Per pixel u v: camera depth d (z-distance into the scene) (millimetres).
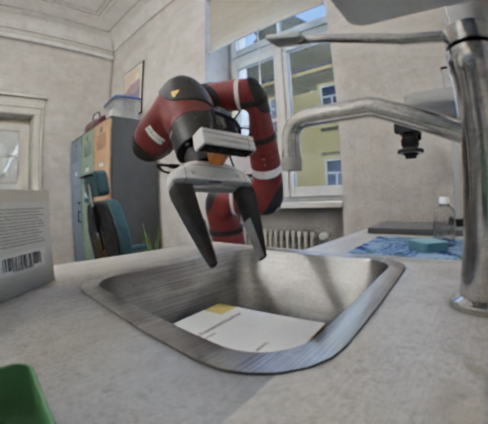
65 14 2561
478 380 108
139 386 130
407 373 128
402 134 1059
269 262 535
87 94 3175
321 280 464
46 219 321
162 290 417
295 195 2075
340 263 444
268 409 114
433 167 1212
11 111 2471
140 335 192
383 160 1377
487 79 167
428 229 895
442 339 156
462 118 190
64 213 3035
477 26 163
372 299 244
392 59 1281
